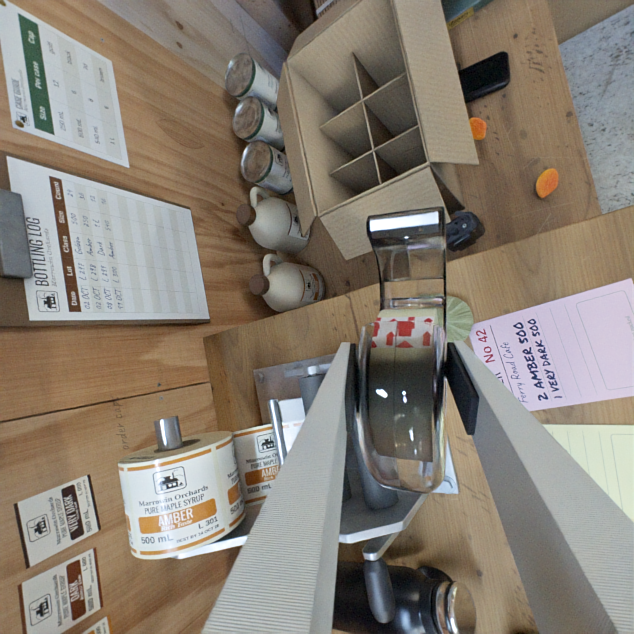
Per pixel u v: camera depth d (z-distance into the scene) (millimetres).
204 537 333
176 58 762
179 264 639
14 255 430
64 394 469
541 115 586
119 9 791
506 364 385
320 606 50
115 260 544
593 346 342
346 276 804
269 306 850
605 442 341
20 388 433
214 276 726
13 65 497
